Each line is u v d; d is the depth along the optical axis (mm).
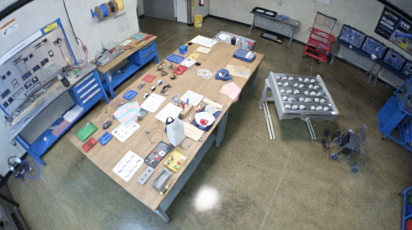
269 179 2684
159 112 2282
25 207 2118
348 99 3917
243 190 2580
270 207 2412
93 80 2975
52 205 2236
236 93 2515
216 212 2377
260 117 3462
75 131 3147
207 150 2762
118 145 1965
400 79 3747
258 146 3057
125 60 4235
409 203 2009
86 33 3008
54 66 2532
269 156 2937
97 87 3149
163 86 2592
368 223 2101
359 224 2119
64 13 2422
